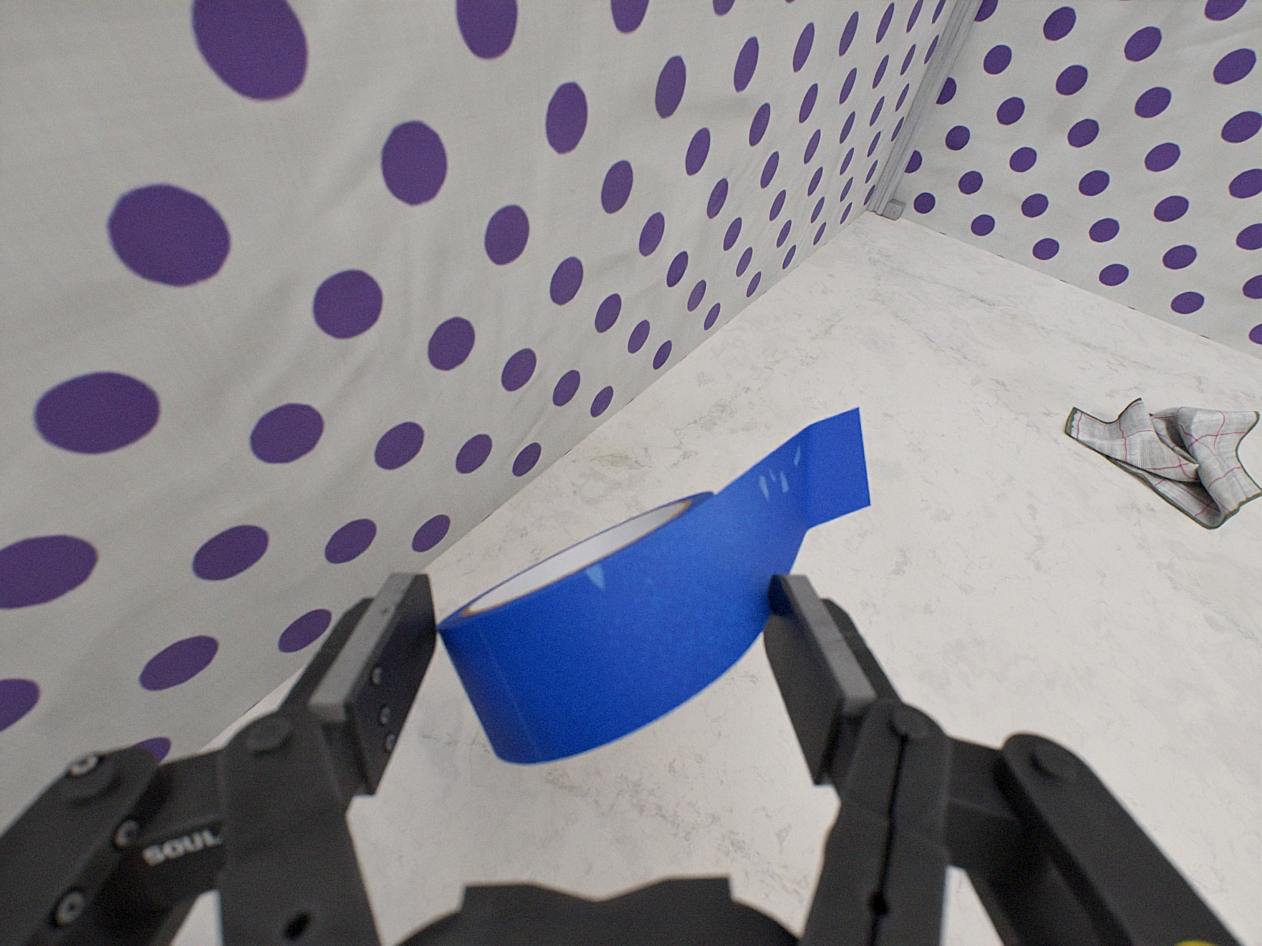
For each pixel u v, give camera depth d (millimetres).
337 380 196
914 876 57
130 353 141
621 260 302
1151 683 312
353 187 164
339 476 221
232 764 71
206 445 170
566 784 248
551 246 249
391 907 214
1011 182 600
